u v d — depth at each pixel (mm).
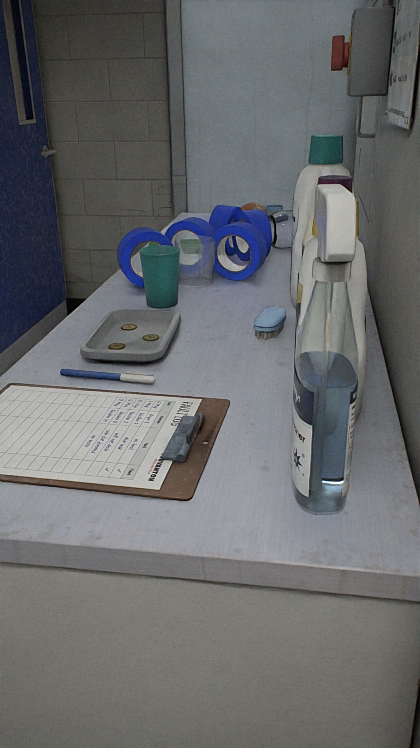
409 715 615
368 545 577
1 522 616
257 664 618
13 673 676
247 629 601
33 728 707
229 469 695
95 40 3355
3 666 673
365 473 684
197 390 878
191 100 2049
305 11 1902
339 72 1954
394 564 554
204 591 590
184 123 2081
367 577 551
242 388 882
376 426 778
